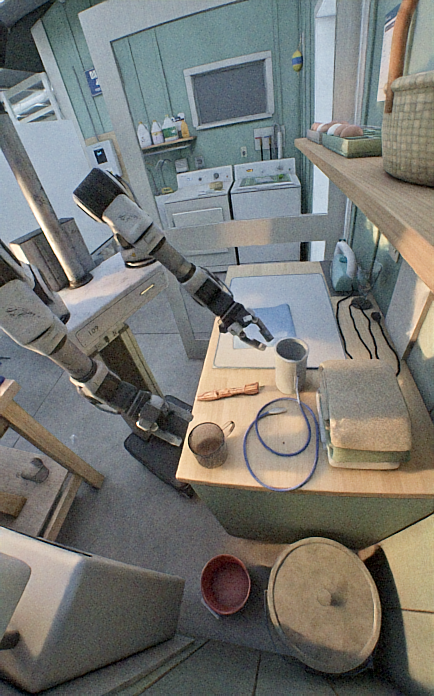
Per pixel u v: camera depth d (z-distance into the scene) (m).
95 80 2.499
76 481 1.273
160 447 1.314
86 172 2.121
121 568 0.485
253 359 0.790
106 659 0.401
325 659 0.541
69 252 0.710
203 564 1.078
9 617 0.226
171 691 0.399
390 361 0.696
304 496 0.530
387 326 0.785
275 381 0.702
